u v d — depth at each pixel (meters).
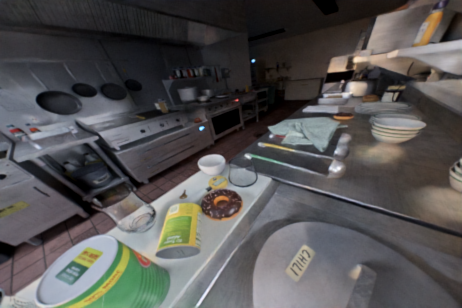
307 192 0.408
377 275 0.211
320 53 4.798
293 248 0.257
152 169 1.691
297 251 0.252
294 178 0.467
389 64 1.056
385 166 0.471
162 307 0.220
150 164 1.656
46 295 0.132
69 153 1.692
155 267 0.222
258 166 0.550
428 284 0.201
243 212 0.358
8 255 1.092
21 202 1.008
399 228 0.296
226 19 1.729
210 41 2.442
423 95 0.927
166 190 1.602
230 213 0.327
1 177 0.914
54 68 1.446
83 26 1.465
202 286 0.247
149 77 2.125
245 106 4.316
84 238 1.175
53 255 1.076
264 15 2.918
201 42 2.490
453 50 0.638
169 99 2.448
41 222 1.110
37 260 1.055
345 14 3.442
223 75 3.215
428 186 0.381
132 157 1.485
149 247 0.305
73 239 1.181
